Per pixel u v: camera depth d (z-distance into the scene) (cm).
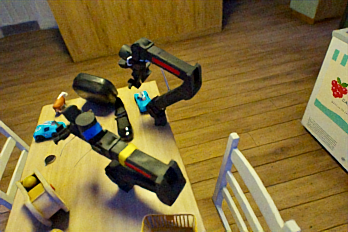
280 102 225.7
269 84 248.9
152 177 65.0
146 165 65.8
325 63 154.8
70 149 109.2
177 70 84.0
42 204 73.9
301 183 161.7
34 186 88.7
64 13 297.2
